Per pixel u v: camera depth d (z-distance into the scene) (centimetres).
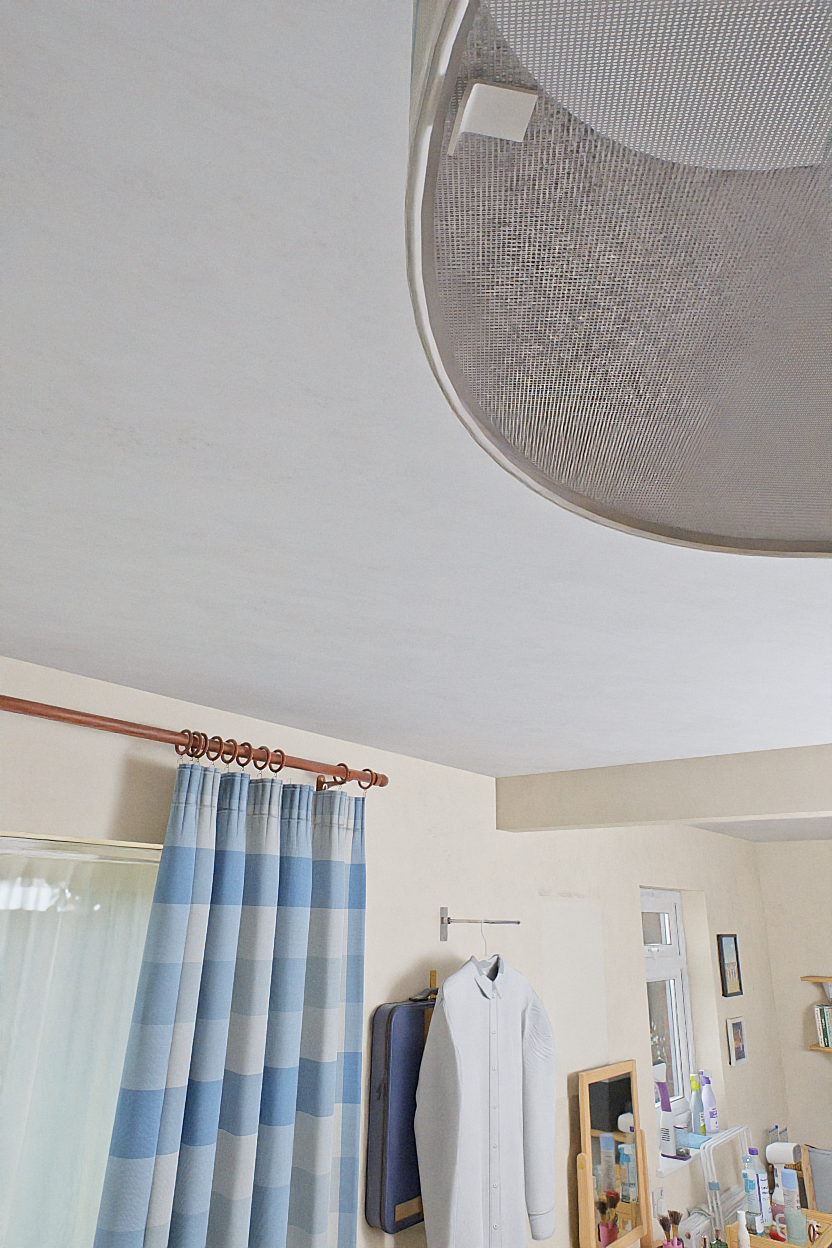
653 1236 303.7
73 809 161.6
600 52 14.5
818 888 464.7
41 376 73.8
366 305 64.4
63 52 45.8
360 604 126.7
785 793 221.3
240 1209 157.5
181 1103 151.8
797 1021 452.5
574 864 314.6
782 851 482.4
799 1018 452.3
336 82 47.1
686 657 149.0
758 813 224.3
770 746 223.1
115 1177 143.7
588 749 232.1
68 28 44.6
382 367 71.7
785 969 463.7
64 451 85.9
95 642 147.6
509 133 15.9
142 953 169.9
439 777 258.2
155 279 62.2
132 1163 144.3
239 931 178.2
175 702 185.7
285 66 46.3
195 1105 155.6
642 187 17.2
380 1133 201.6
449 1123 197.3
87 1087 155.6
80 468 89.2
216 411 78.5
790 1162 314.2
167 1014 153.7
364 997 213.1
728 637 138.0
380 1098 204.5
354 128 49.9
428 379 73.1
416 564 111.8
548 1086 235.9
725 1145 370.4
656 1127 322.9
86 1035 156.9
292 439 82.9
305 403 77.0
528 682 167.0
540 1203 223.3
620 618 130.4
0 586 122.6
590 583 117.0
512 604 125.5
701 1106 367.0
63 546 108.6
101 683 172.1
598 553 107.3
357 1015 196.6
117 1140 146.1
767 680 162.2
